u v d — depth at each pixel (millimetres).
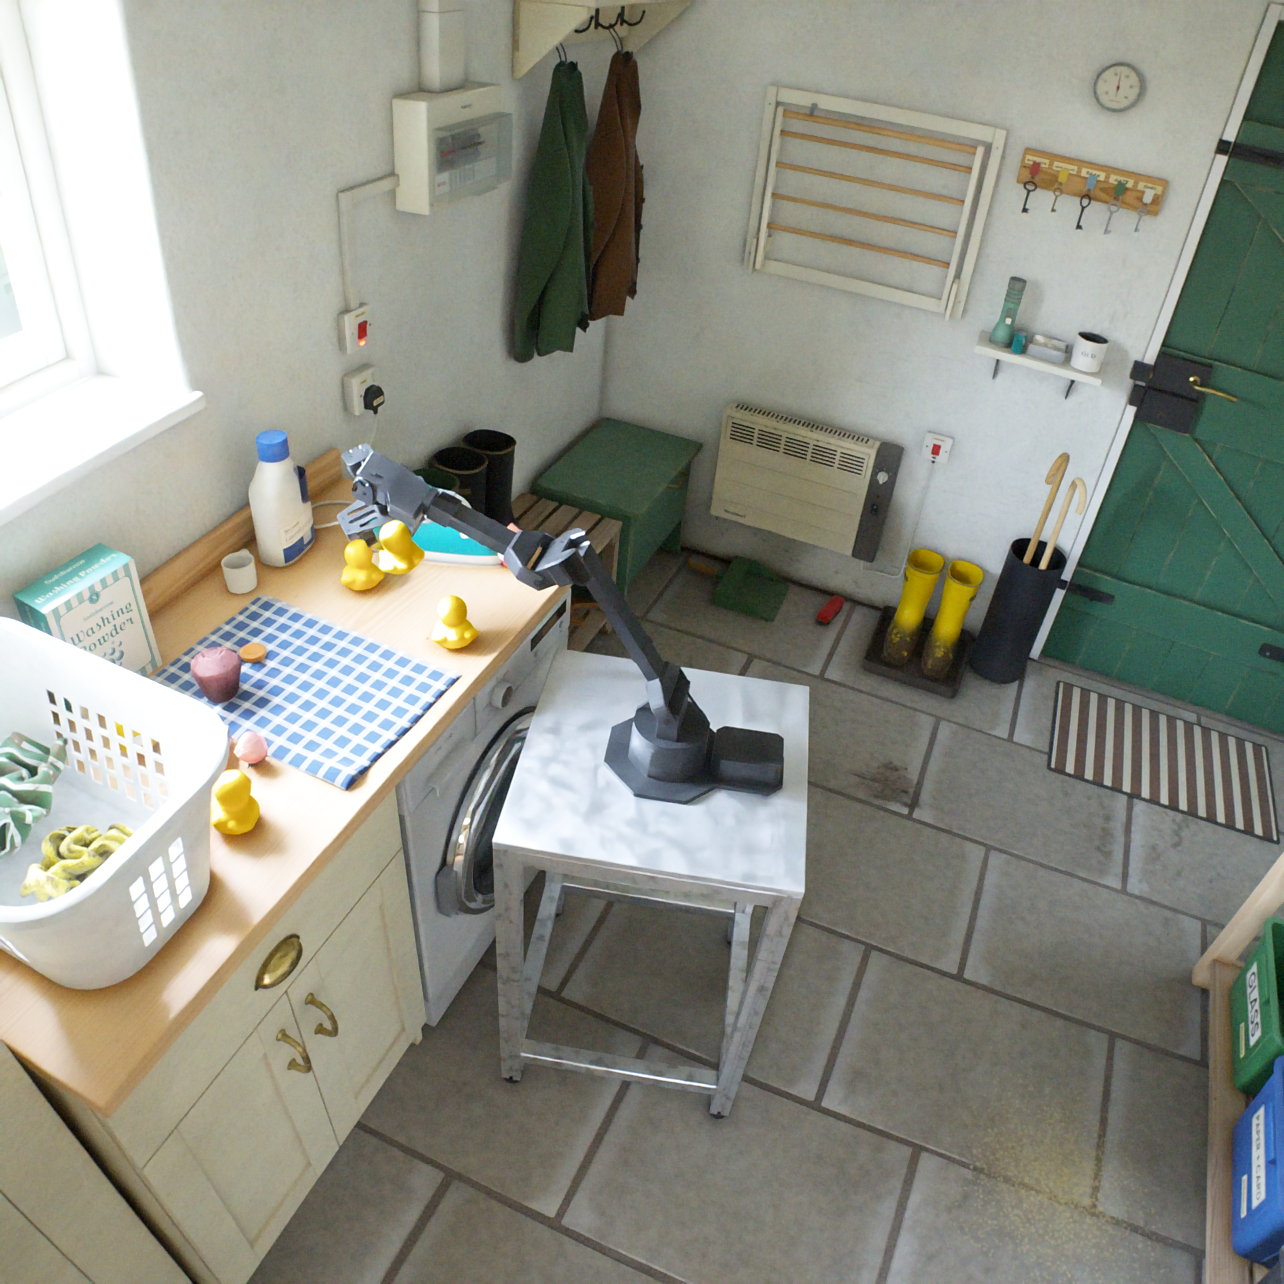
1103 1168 1919
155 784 1296
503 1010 1818
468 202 2255
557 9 2093
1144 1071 2101
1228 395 2478
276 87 1580
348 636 1709
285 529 1811
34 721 1356
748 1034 1747
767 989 1646
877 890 2480
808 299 2919
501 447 2623
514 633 1756
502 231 2443
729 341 3104
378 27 1754
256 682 1601
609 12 2500
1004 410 2857
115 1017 1119
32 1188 1095
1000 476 2978
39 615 1376
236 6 1436
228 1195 1428
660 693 1537
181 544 1758
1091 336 2596
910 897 2468
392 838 1588
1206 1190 1882
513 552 1450
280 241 1731
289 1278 1659
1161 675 3132
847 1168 1907
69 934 1018
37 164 1440
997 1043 2149
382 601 1799
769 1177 1885
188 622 1710
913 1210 1842
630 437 3323
